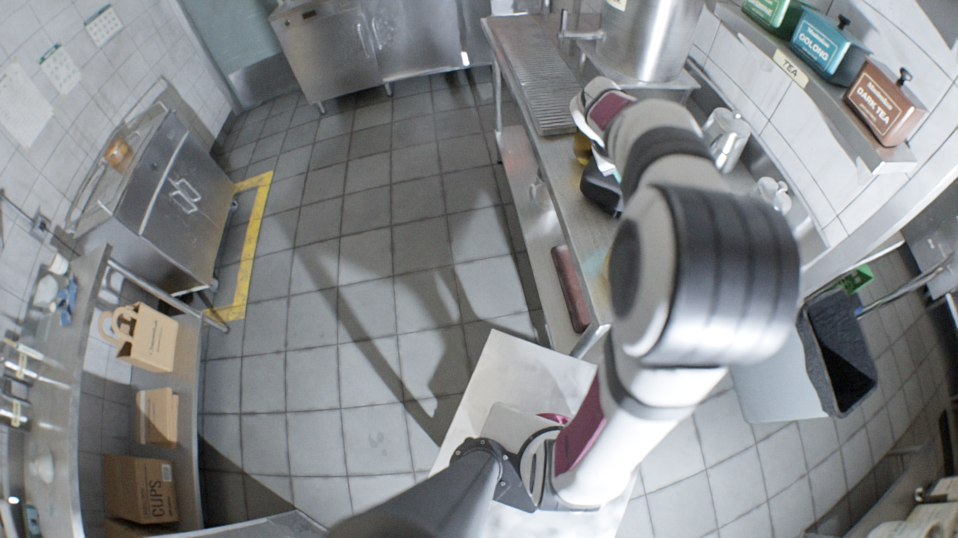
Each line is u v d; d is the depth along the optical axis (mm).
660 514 1033
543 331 1436
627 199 163
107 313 879
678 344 99
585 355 1143
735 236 91
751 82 640
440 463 578
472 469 234
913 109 186
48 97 540
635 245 111
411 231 1707
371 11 1641
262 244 1727
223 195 1646
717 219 94
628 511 1056
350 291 1562
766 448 1091
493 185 1825
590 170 626
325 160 2015
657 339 104
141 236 981
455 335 1444
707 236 92
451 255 1630
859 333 752
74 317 575
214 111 2135
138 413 957
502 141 1652
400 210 1775
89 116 869
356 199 1832
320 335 1460
